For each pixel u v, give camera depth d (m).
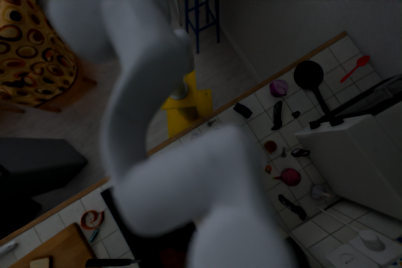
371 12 0.621
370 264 0.420
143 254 0.598
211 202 0.125
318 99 0.674
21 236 0.657
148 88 0.178
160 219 0.126
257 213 0.109
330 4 0.714
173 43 0.173
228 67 1.630
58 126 1.603
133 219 0.125
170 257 0.633
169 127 1.578
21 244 0.655
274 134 0.676
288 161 0.667
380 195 0.449
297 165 0.666
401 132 0.419
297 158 0.668
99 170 1.566
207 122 0.683
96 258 0.642
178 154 0.138
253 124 0.680
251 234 0.102
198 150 0.133
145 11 0.177
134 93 0.166
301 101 0.686
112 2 0.183
